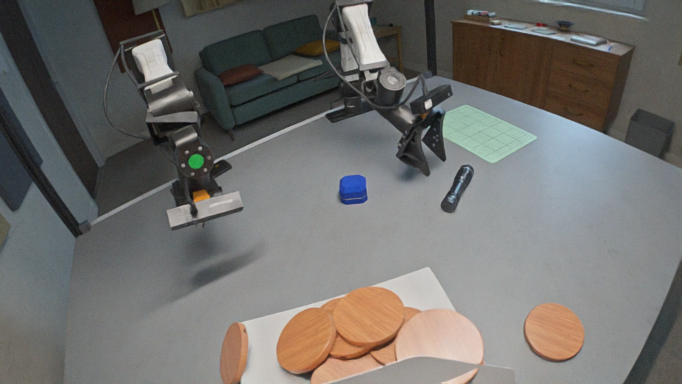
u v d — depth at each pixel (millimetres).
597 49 1482
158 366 473
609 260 483
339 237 666
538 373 373
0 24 1526
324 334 400
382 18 3621
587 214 582
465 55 2416
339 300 469
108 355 493
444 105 1081
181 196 530
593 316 413
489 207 658
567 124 872
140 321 553
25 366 792
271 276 609
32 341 899
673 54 1332
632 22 1474
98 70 2742
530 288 486
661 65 1428
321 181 833
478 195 694
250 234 715
